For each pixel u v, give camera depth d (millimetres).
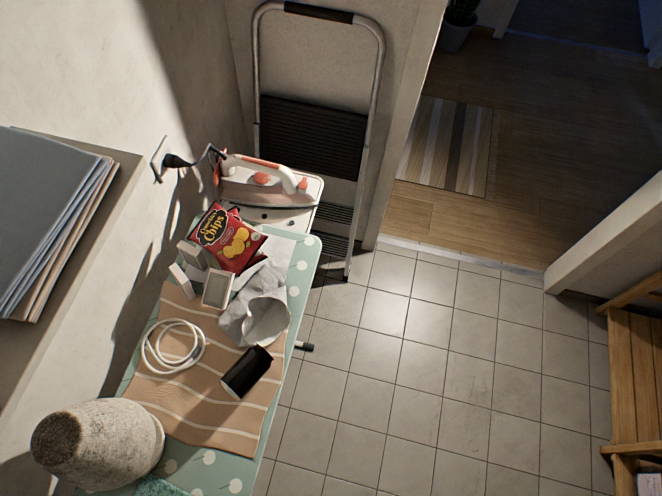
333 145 1463
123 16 790
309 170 1572
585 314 2039
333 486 1698
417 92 1263
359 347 1947
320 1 1113
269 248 1173
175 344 1051
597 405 1854
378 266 2129
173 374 1018
